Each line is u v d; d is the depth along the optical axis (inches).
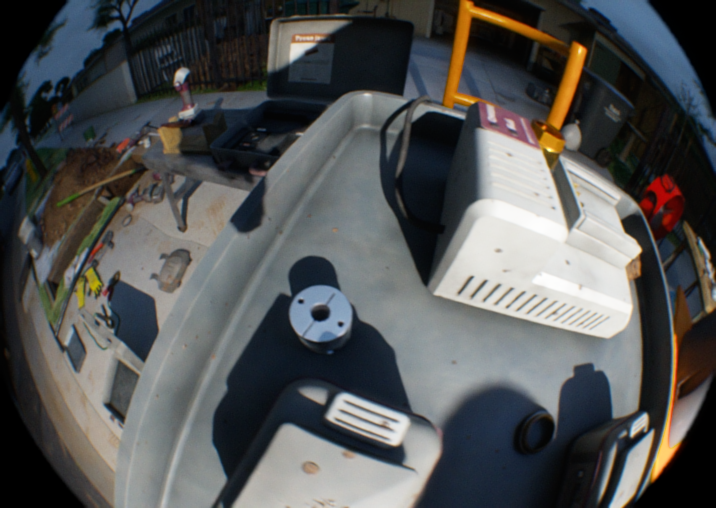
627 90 90.02
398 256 7.58
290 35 28.15
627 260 4.50
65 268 44.11
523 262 4.58
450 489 3.74
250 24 182.43
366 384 5.50
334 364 5.76
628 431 2.00
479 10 34.74
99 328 20.35
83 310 21.17
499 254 4.67
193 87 102.82
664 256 48.72
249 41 117.45
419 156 10.51
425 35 200.65
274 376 5.48
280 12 200.19
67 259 44.98
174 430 3.89
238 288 6.24
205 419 4.56
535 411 4.76
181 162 29.41
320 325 5.14
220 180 29.28
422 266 7.41
